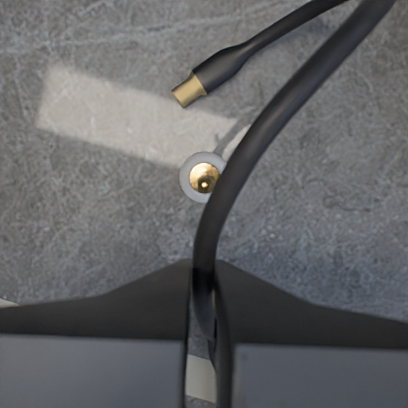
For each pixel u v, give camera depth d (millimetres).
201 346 185
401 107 167
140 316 58
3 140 171
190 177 159
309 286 180
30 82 168
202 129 170
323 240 176
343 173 172
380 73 165
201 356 186
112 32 164
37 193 175
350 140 170
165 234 177
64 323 55
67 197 175
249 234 176
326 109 168
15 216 176
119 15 163
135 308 62
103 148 171
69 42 165
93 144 171
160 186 174
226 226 176
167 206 175
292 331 55
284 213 175
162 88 167
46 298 182
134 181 173
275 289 78
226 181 85
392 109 167
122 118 169
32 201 175
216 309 91
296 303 69
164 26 164
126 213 176
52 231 177
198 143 171
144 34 164
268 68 166
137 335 53
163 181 173
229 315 61
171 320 57
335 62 79
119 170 173
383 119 168
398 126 169
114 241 178
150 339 52
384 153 170
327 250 177
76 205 175
